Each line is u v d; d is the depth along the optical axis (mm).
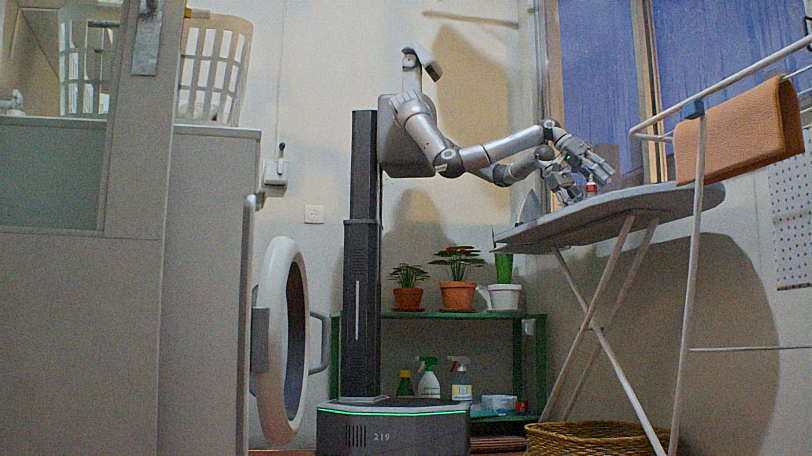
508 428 3190
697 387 2066
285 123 3177
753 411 1823
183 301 1164
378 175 2595
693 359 2097
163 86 1097
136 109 1081
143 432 1002
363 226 2522
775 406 1745
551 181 2572
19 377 970
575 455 1975
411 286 3193
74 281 1014
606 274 2105
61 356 991
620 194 1850
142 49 1095
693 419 2070
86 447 977
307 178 3159
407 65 2654
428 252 3240
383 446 2217
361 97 3288
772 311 1788
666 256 2270
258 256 3046
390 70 3348
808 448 1618
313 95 3232
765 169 1843
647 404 2312
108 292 1025
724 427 1931
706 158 1329
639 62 2553
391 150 2503
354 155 2590
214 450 1134
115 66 1089
